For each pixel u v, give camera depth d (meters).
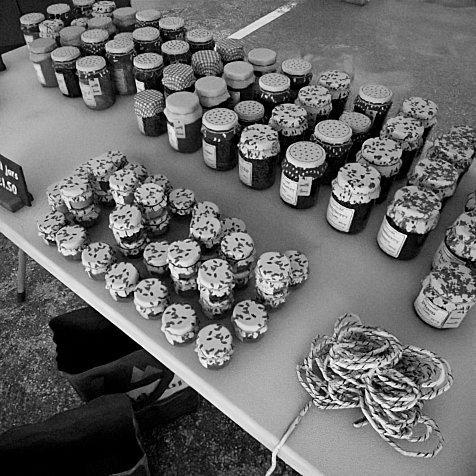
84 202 0.690
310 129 0.869
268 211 0.764
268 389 0.534
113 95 1.020
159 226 0.693
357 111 0.879
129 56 0.993
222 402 0.527
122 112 1.003
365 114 0.860
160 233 0.714
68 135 0.934
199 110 0.841
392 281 0.653
